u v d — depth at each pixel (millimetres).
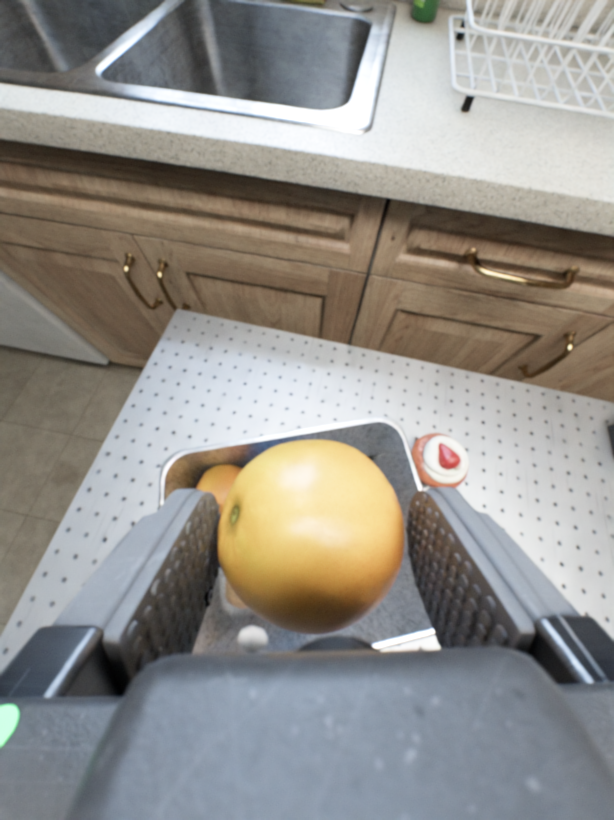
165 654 62
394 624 224
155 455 394
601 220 340
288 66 599
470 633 63
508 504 387
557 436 431
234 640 254
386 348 710
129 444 398
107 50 417
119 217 495
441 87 418
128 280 583
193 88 593
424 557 88
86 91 364
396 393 448
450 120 378
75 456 1065
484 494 391
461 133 366
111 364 1227
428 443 353
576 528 380
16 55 583
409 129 364
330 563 72
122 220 499
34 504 993
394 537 84
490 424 434
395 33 498
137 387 433
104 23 589
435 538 81
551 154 355
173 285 633
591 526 380
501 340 601
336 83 609
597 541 373
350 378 455
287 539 73
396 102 392
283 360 464
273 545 73
